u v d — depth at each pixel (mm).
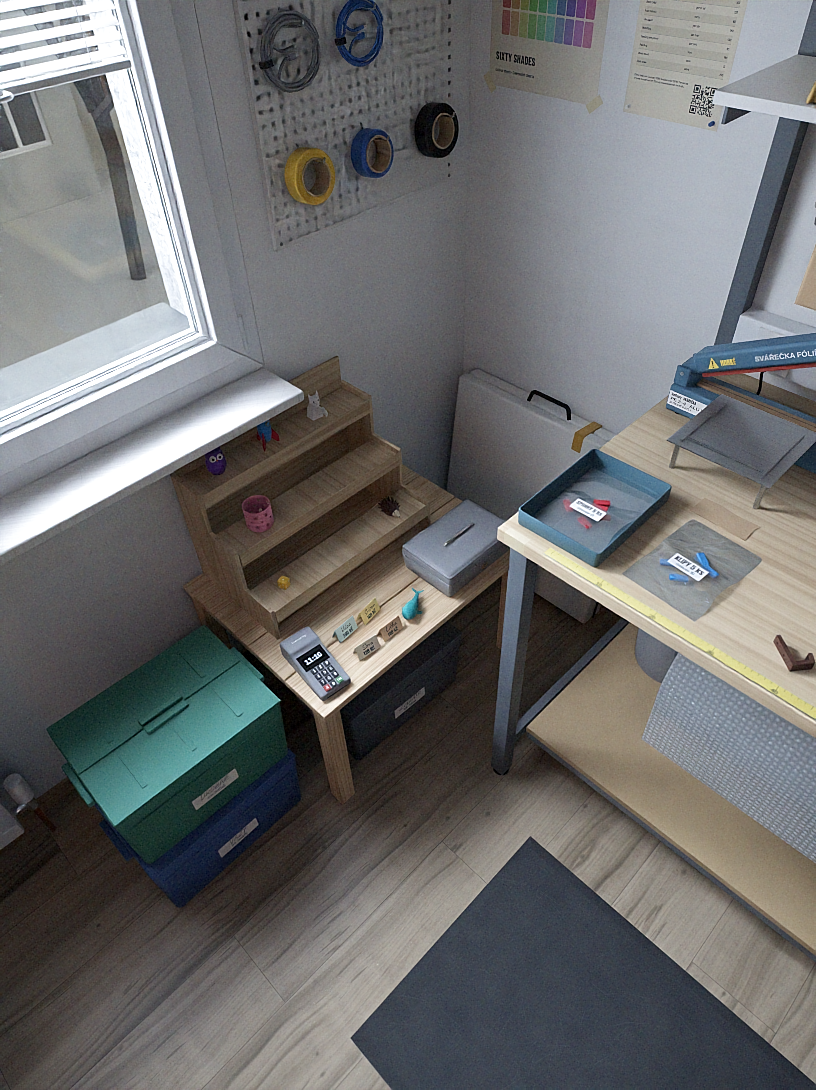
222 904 1753
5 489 1431
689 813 1703
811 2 1219
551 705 1918
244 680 1640
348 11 1421
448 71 1694
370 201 1701
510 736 1827
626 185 1613
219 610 1820
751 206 1452
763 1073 1482
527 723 1905
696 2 1336
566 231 1782
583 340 1917
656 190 1571
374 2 1445
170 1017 1592
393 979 1628
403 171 1727
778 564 1239
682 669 1406
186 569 1882
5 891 1792
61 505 1411
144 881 1797
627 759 1803
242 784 1679
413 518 1906
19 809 1767
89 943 1703
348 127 1562
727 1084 1472
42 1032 1581
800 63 1193
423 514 1931
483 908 1721
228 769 1600
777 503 1344
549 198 1768
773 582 1212
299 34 1386
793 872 1603
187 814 1579
